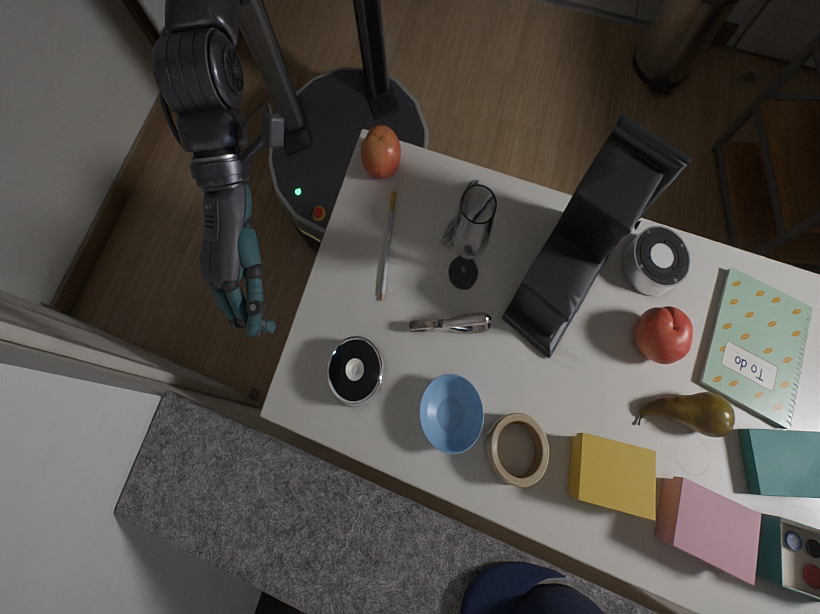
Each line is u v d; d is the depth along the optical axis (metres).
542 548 0.854
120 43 1.500
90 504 0.558
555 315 0.606
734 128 1.494
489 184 0.783
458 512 0.841
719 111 1.657
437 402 0.672
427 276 0.739
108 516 0.597
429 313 0.720
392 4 1.897
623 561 0.604
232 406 1.002
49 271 1.453
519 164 1.638
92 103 1.455
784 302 0.683
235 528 0.587
